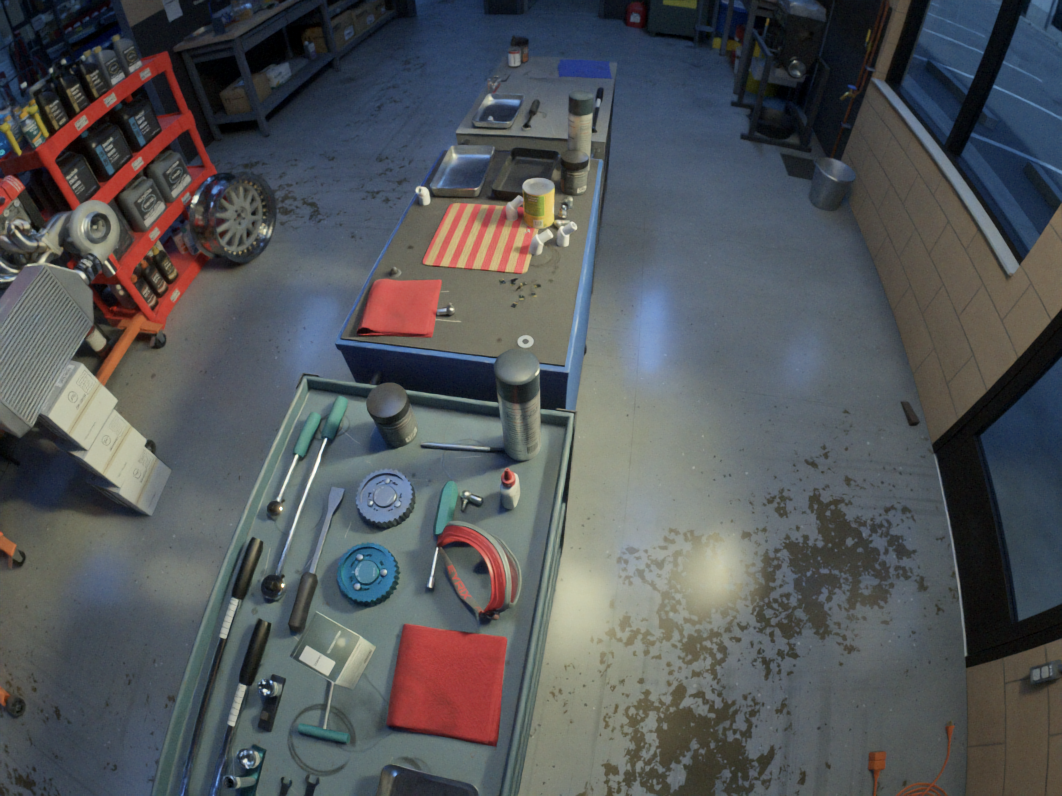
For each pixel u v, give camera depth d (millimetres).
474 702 666
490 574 723
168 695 1317
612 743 1298
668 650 1458
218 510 1737
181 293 2435
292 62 3906
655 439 1903
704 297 2331
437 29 4878
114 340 2276
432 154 3134
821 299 2330
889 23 2127
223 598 749
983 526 1412
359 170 3063
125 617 1462
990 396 1482
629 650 1464
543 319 1075
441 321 1077
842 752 1208
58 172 1482
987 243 1525
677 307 2294
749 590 1555
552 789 1221
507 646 722
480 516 848
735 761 1237
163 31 2675
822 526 1668
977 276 1594
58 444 1395
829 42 3010
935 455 1803
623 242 2563
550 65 1978
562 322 1069
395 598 765
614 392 2029
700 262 2475
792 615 1493
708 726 1309
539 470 897
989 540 1363
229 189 2314
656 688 1390
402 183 2939
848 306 2304
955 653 1334
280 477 889
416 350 1038
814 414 1946
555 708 1366
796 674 1377
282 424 922
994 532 1346
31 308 1150
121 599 1500
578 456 1869
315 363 2143
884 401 1972
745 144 3225
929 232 1948
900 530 1632
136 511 1717
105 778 1094
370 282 1155
